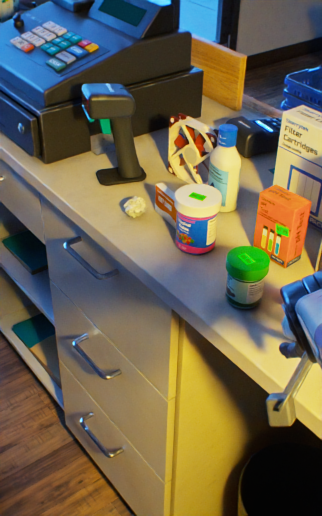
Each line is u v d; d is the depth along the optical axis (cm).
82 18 140.8
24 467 175.4
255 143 128.8
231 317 91.6
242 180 123.5
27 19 145.8
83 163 127.9
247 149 128.7
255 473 144.8
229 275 91.4
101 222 110.9
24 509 165.3
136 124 136.0
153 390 120.1
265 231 101.0
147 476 139.0
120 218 112.0
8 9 200.3
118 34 132.2
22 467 175.4
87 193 118.6
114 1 138.3
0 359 207.9
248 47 412.1
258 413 140.2
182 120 116.7
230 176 109.4
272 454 144.3
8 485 170.8
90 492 169.5
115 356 129.4
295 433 159.2
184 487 136.2
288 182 110.8
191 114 144.3
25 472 174.1
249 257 90.6
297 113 105.4
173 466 130.4
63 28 137.4
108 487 170.8
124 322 119.8
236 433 138.5
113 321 123.8
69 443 182.0
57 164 127.4
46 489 170.0
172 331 106.3
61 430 185.6
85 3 144.4
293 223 95.8
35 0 209.4
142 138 137.3
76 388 157.2
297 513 155.7
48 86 121.8
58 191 119.0
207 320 91.0
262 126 132.6
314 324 38.2
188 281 98.1
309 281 52.9
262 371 83.6
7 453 178.9
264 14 406.1
